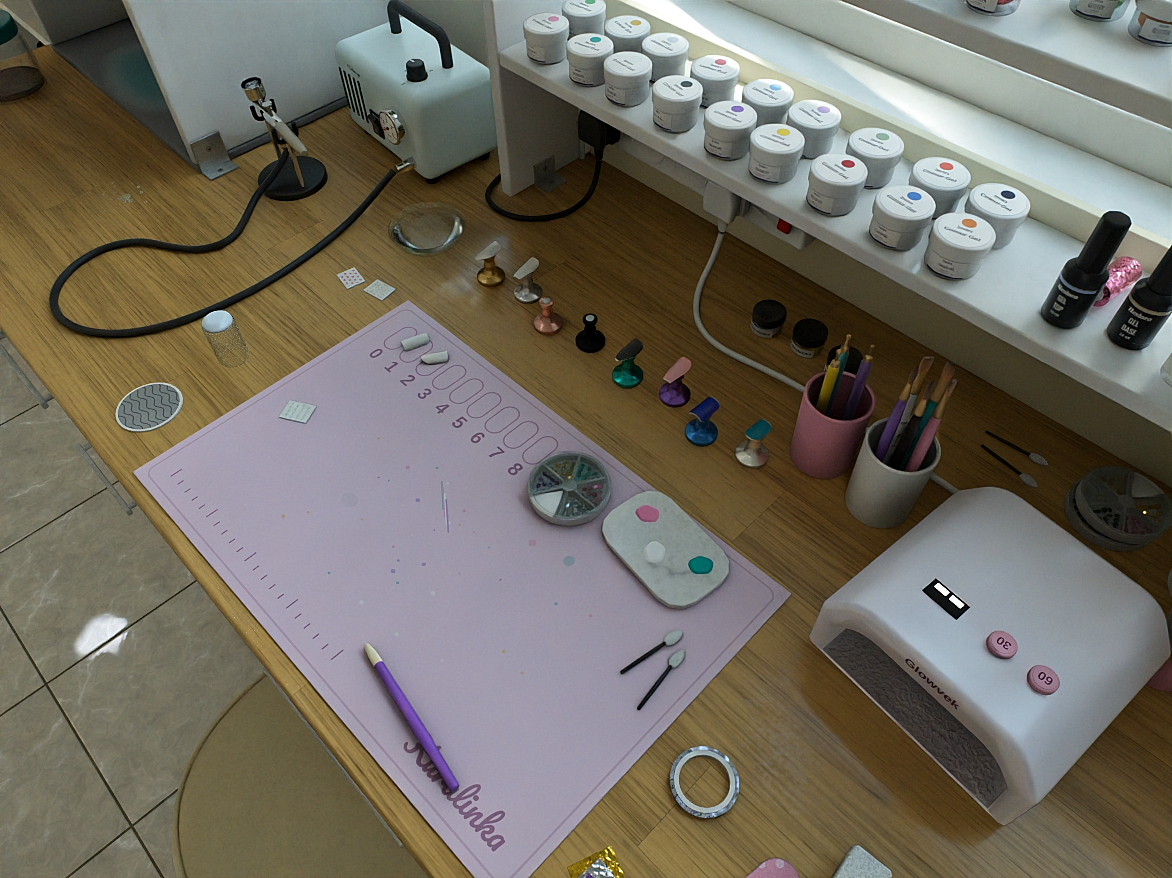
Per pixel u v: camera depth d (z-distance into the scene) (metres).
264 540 0.665
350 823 0.752
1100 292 0.543
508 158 0.895
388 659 0.602
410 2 1.107
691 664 0.597
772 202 0.660
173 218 0.920
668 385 0.751
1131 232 0.594
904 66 0.740
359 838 0.745
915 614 0.524
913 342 0.789
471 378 0.767
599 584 0.636
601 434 0.727
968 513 0.574
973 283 0.595
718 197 0.774
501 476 0.699
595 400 0.751
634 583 0.637
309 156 0.989
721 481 0.695
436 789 0.547
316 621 0.621
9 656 1.423
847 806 0.538
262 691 0.839
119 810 1.269
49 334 0.812
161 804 1.273
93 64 1.103
